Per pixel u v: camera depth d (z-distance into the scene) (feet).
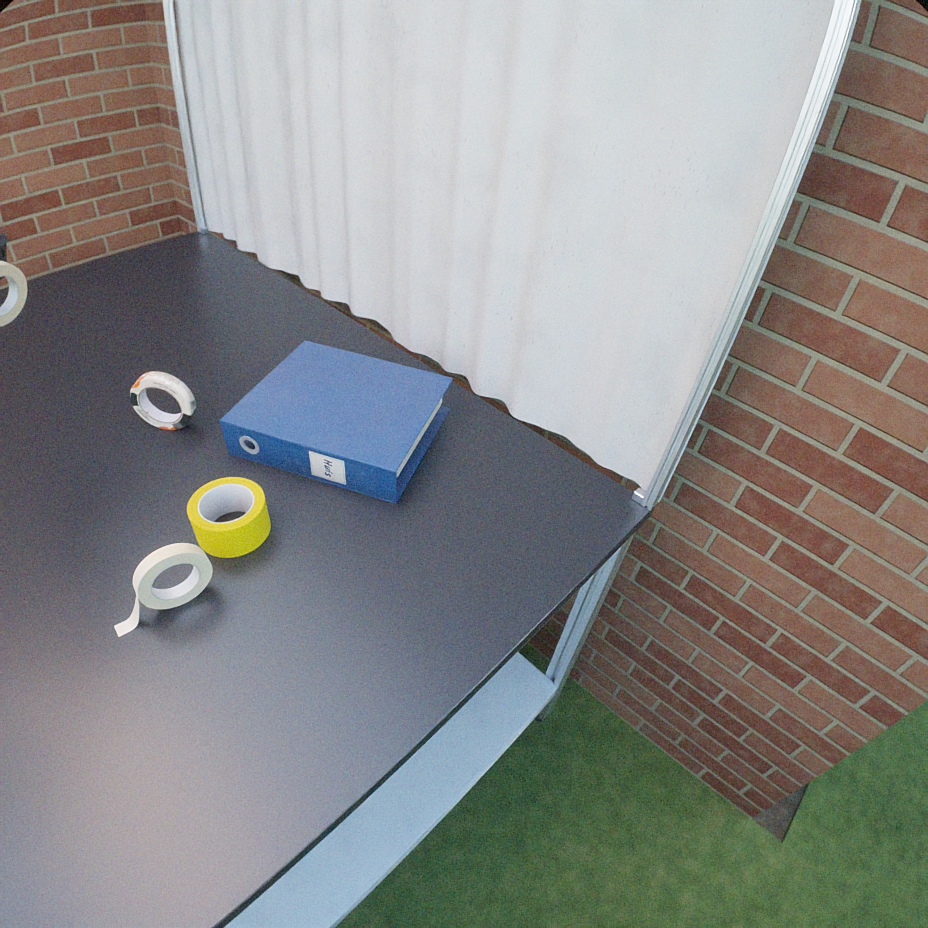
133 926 1.557
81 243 5.827
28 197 5.164
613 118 2.389
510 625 2.535
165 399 3.494
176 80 4.520
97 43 4.830
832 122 2.072
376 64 3.188
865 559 2.860
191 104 4.713
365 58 3.214
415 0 2.735
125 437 3.206
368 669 2.320
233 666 2.269
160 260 4.968
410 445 3.003
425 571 2.711
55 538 2.632
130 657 2.241
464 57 2.715
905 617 2.831
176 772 1.938
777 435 2.905
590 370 3.176
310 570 2.655
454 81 2.855
